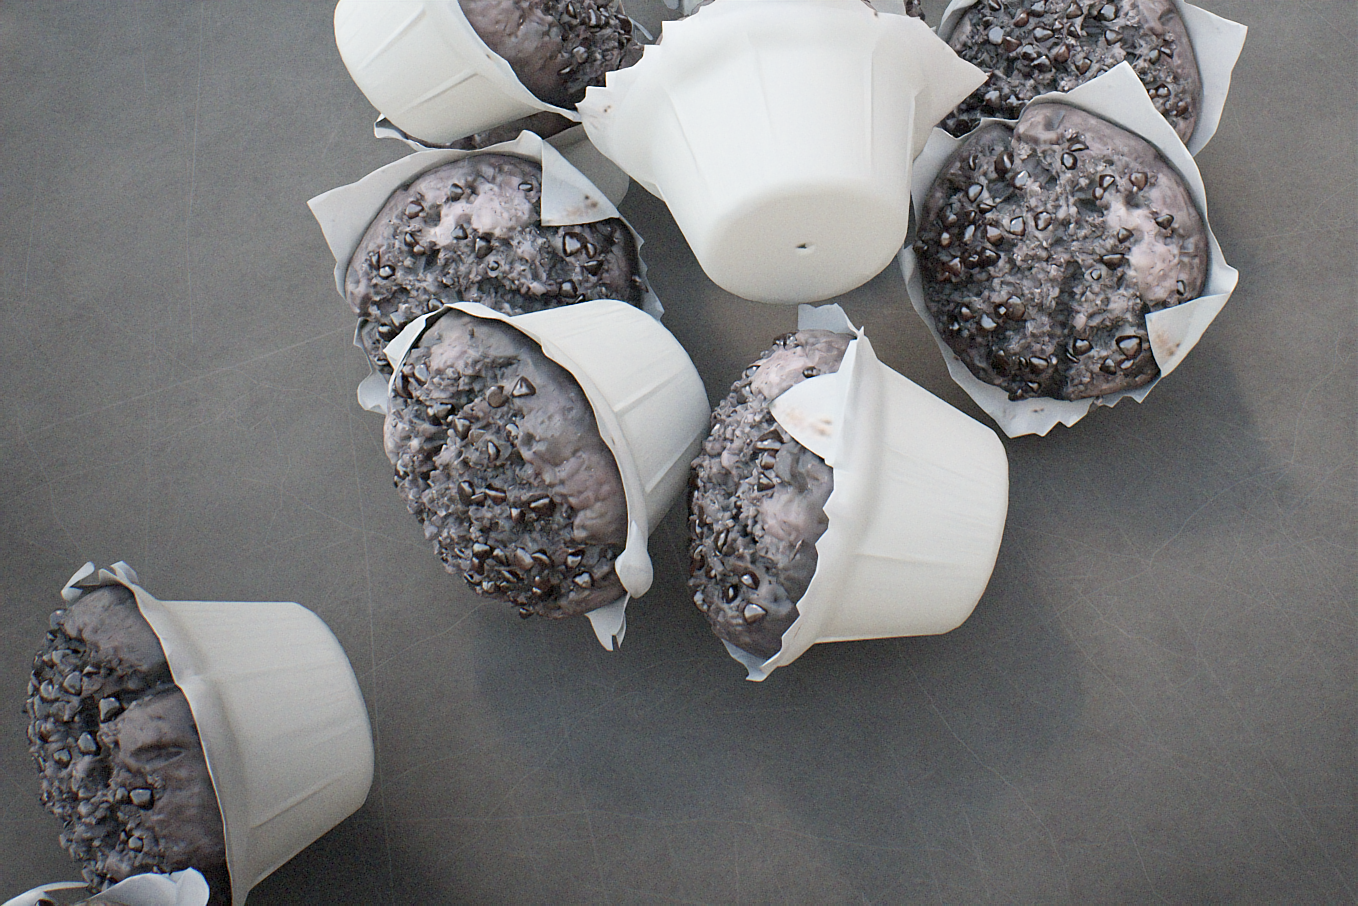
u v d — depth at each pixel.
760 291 0.458
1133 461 0.500
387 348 0.453
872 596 0.399
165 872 0.335
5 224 0.648
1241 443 0.501
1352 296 0.548
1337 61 0.658
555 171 0.496
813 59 0.447
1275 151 0.616
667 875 0.398
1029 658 0.444
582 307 0.452
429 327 0.446
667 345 0.447
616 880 0.398
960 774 0.416
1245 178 0.605
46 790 0.356
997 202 0.479
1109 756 0.415
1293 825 0.392
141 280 0.612
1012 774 0.414
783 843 0.403
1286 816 0.394
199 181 0.662
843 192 0.432
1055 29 0.538
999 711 0.431
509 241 0.483
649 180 0.477
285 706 0.367
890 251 0.455
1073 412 0.493
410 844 0.409
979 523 0.409
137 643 0.353
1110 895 0.382
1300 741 0.412
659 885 0.396
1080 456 0.504
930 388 0.534
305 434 0.539
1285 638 0.440
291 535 0.503
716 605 0.402
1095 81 0.482
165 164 0.674
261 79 0.720
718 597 0.404
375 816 0.417
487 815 0.416
